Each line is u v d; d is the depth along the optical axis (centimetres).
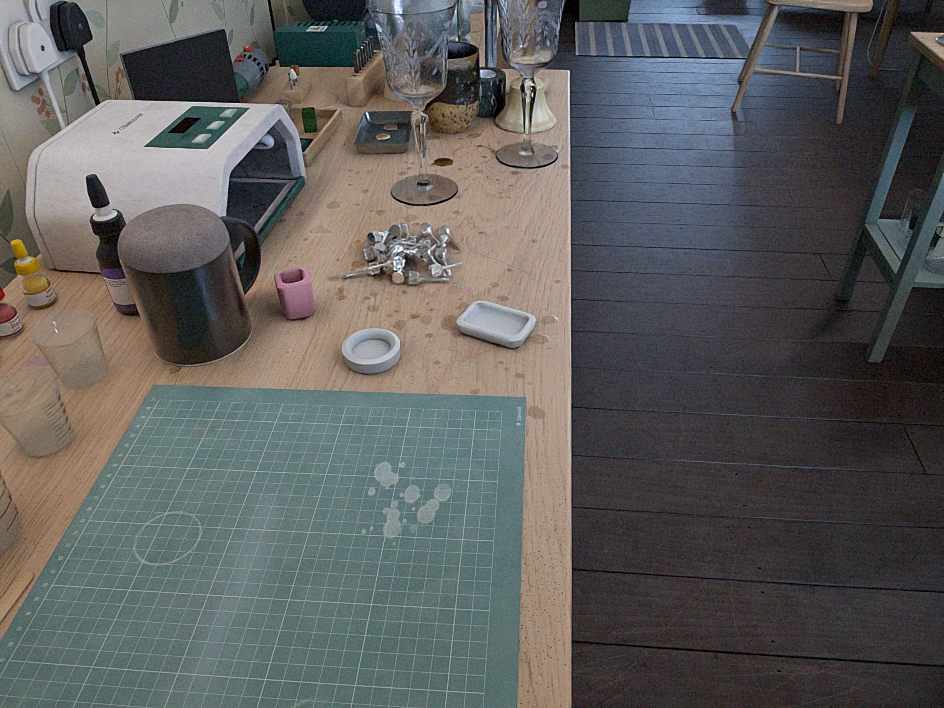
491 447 53.7
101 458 53.8
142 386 59.9
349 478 51.7
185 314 58.5
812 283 211.7
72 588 45.1
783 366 183.6
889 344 189.7
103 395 59.1
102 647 42.1
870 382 178.4
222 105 77.8
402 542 47.4
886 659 124.1
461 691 39.8
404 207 82.5
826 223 238.1
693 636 128.4
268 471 52.3
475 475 51.7
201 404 57.9
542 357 61.8
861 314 199.8
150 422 56.4
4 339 65.2
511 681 40.2
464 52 97.0
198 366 61.7
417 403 57.5
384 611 43.6
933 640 126.5
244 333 63.5
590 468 159.0
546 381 59.4
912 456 159.6
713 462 159.6
